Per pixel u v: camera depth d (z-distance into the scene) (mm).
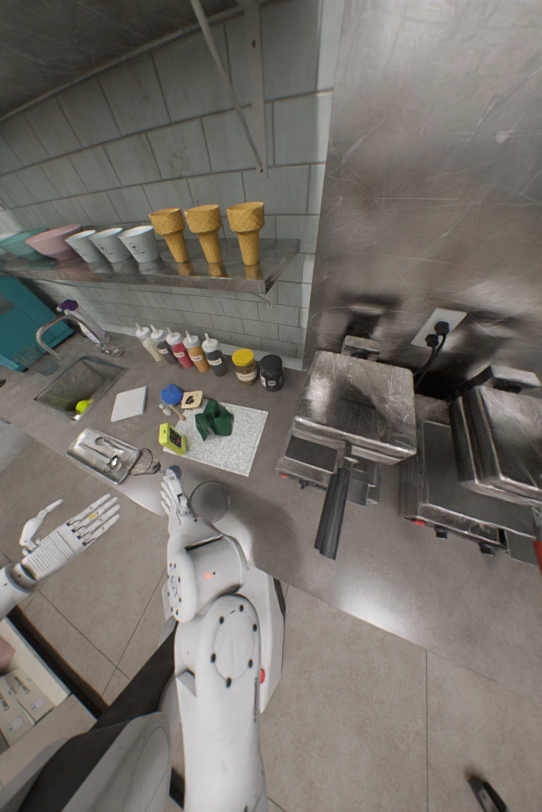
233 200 398
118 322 1016
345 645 901
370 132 264
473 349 468
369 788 660
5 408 844
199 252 421
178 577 212
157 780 239
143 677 375
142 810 210
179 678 188
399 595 400
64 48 235
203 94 285
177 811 611
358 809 637
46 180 491
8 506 1434
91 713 802
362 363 428
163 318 846
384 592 406
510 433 308
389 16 190
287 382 780
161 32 239
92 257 468
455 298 397
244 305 634
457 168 260
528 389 392
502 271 331
